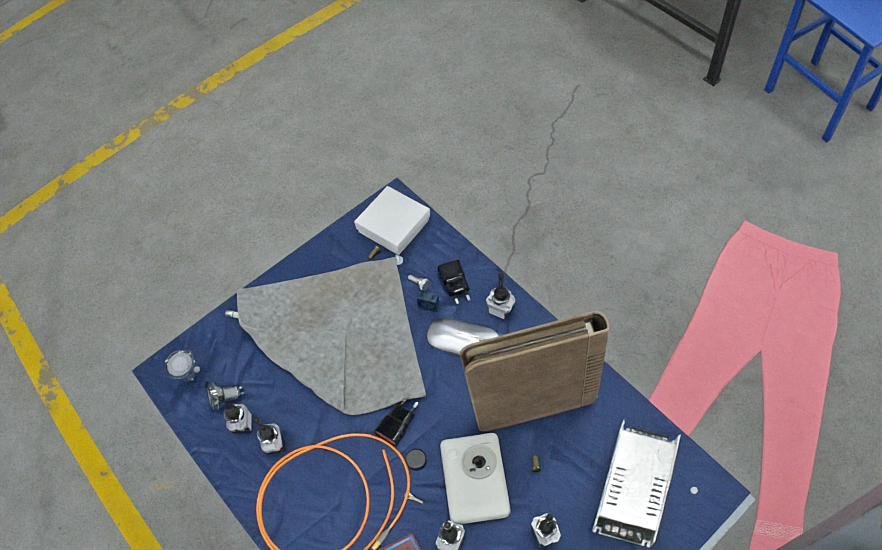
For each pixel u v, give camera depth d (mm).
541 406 1052
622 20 2751
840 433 1860
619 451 1032
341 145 2491
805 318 2044
